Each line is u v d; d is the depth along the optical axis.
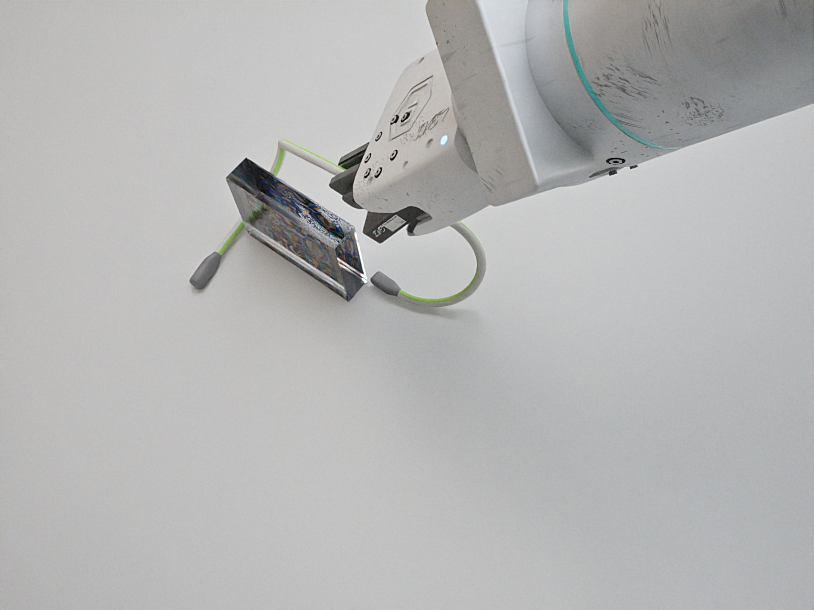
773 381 0.677
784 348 0.688
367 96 0.817
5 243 0.777
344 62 0.836
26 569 0.656
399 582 0.634
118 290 0.750
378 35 0.846
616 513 0.644
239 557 0.649
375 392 0.696
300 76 0.832
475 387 0.692
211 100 0.827
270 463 0.677
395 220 0.559
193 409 0.700
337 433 0.684
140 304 0.743
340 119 0.808
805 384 0.675
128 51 0.859
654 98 0.385
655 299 0.712
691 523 0.637
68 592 0.647
